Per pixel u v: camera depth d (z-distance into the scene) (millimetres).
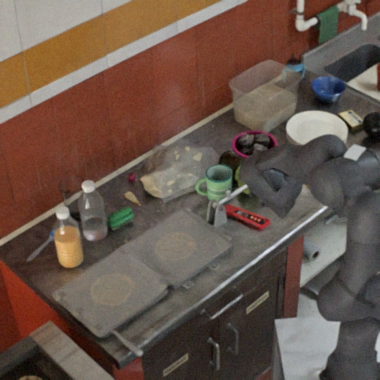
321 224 3299
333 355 2219
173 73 2882
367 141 3008
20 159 2557
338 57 3473
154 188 2782
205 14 2851
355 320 2120
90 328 2342
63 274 2542
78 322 2388
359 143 3000
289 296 2953
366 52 3593
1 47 2294
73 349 2271
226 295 2625
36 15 2328
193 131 3091
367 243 1928
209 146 3016
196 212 2742
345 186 1920
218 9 2887
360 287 1980
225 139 3045
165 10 2700
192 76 2963
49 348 2276
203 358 2730
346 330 2119
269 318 2941
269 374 3171
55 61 2468
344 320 2032
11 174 2559
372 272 1965
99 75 2630
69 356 2252
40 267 2568
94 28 2516
